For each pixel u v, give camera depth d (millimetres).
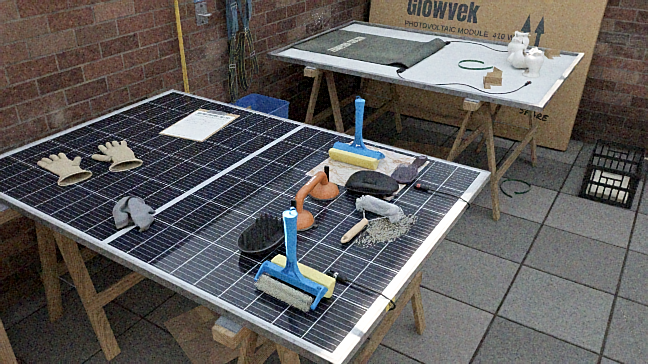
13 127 2340
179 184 1993
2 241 2438
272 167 2113
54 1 2343
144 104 2699
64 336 2401
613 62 3876
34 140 2437
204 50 3183
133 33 2731
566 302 2604
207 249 1644
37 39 2325
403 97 4603
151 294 2645
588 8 3723
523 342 2378
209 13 3076
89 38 2532
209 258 1605
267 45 3671
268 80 3786
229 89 3382
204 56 3196
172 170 2089
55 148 2256
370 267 1570
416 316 2373
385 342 2378
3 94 2266
